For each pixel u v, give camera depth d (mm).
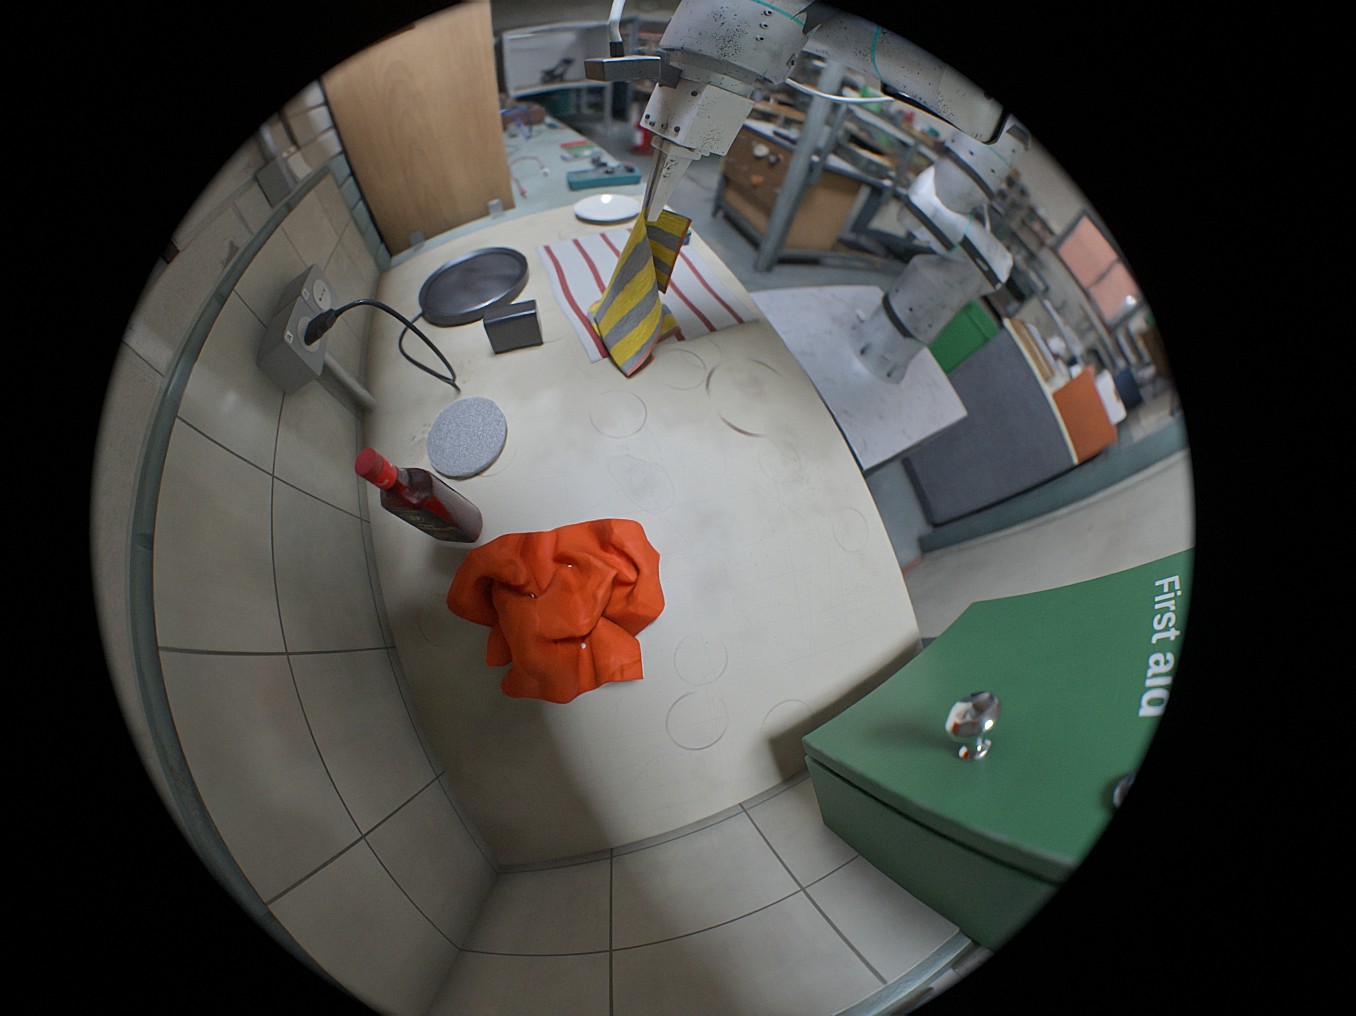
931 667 213
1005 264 209
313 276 190
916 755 132
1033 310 1424
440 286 419
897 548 1325
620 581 326
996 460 867
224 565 114
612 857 267
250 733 87
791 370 434
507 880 234
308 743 138
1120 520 217
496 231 486
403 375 401
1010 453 788
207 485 103
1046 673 94
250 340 139
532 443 386
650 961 106
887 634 360
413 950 66
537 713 322
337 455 305
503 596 296
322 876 63
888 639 359
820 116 569
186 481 79
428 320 426
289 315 165
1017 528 760
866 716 209
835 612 363
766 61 61
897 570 379
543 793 300
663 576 362
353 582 286
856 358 601
